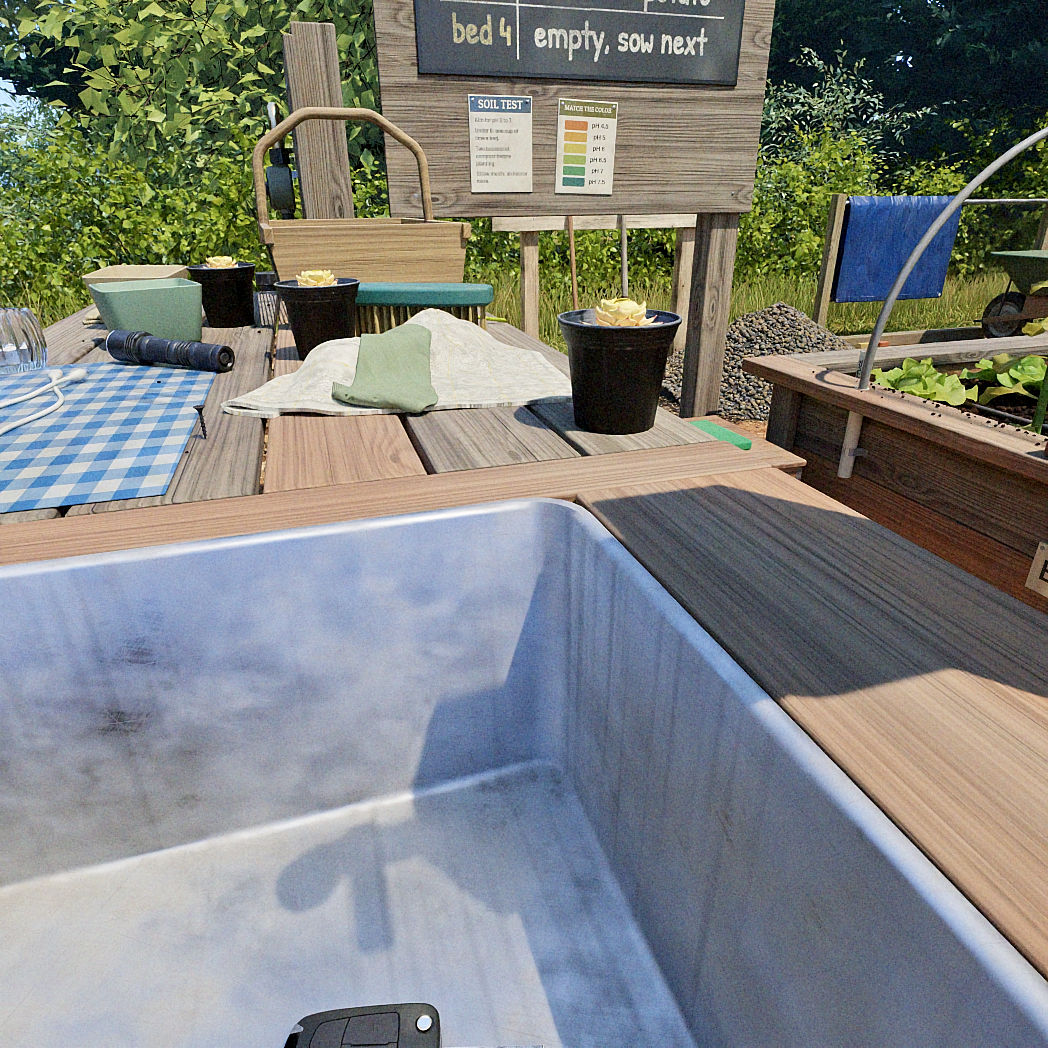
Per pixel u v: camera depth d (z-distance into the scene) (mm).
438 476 433
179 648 362
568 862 402
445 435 509
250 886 390
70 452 479
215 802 408
